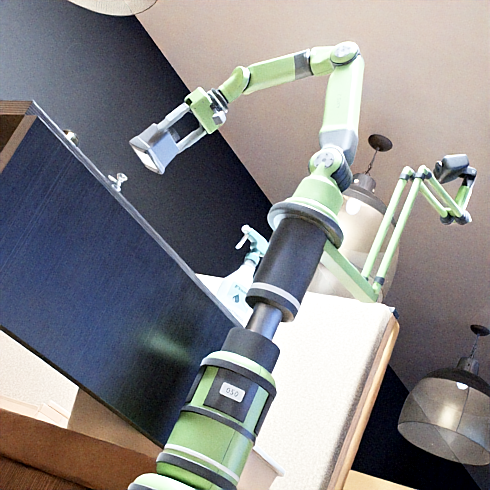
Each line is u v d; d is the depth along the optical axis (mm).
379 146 4404
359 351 2485
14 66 3796
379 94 4099
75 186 1439
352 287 1896
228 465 1560
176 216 4774
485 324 5770
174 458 1552
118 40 4283
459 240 4964
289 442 2424
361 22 3724
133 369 1602
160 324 1651
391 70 3914
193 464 1537
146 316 1616
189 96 2129
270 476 2261
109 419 2229
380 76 3982
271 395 1643
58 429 2216
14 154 1332
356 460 6851
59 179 1409
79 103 4118
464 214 2220
